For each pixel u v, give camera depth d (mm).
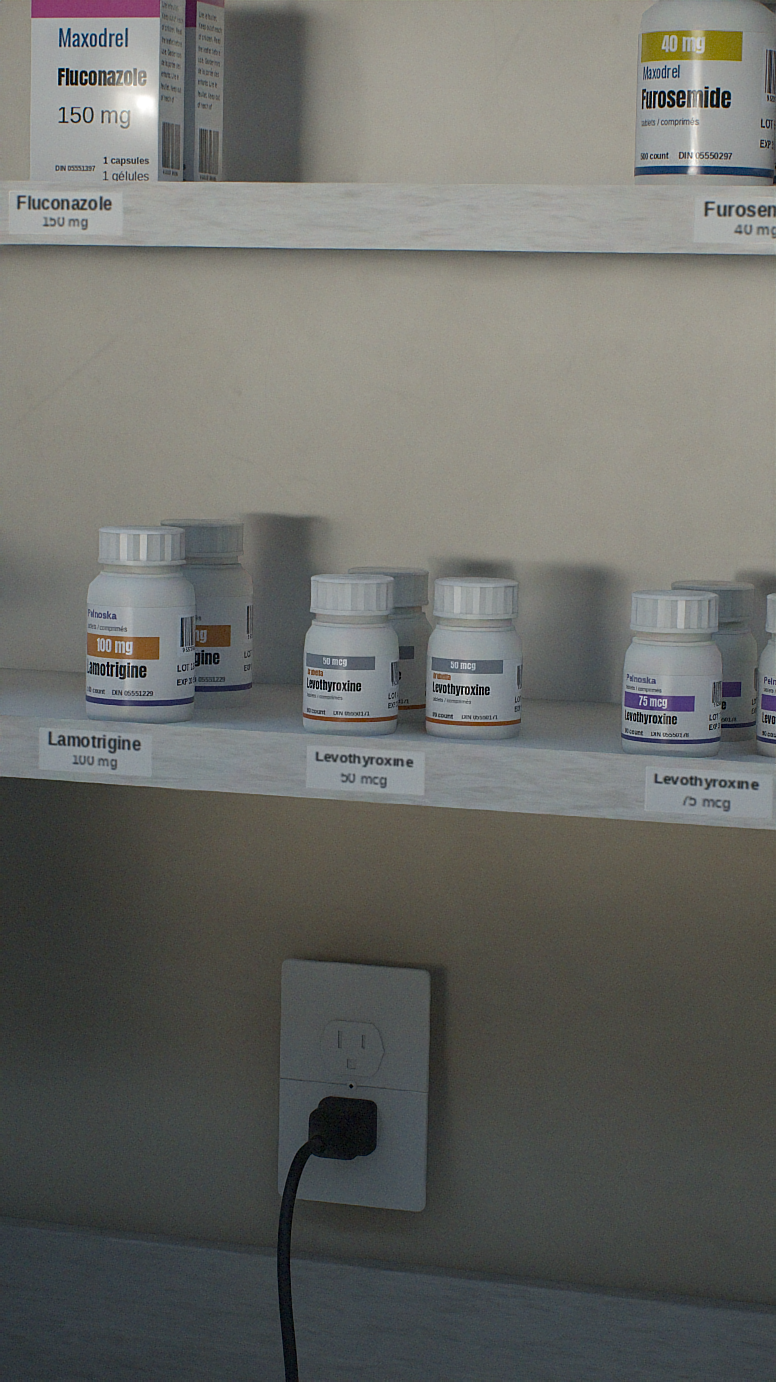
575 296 1665
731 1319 1671
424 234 1452
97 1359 1787
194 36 1558
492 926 1713
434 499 1699
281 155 1708
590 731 1559
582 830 1693
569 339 1668
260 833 1750
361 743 1483
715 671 1471
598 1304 1693
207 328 1730
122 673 1547
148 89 1516
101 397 1752
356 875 1735
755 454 1643
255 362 1723
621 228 1423
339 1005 1718
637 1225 1704
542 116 1662
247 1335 1758
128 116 1520
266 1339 1754
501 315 1678
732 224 1407
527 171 1667
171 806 1765
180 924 1769
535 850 1702
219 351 1729
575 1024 1704
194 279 1729
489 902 1713
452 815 1715
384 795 1482
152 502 1749
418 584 1576
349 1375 1741
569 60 1655
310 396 1715
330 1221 1758
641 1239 1704
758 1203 1682
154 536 1547
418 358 1694
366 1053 1714
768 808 1426
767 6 1517
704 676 1466
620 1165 1703
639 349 1657
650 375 1657
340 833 1735
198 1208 1782
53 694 1664
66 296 1753
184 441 1740
